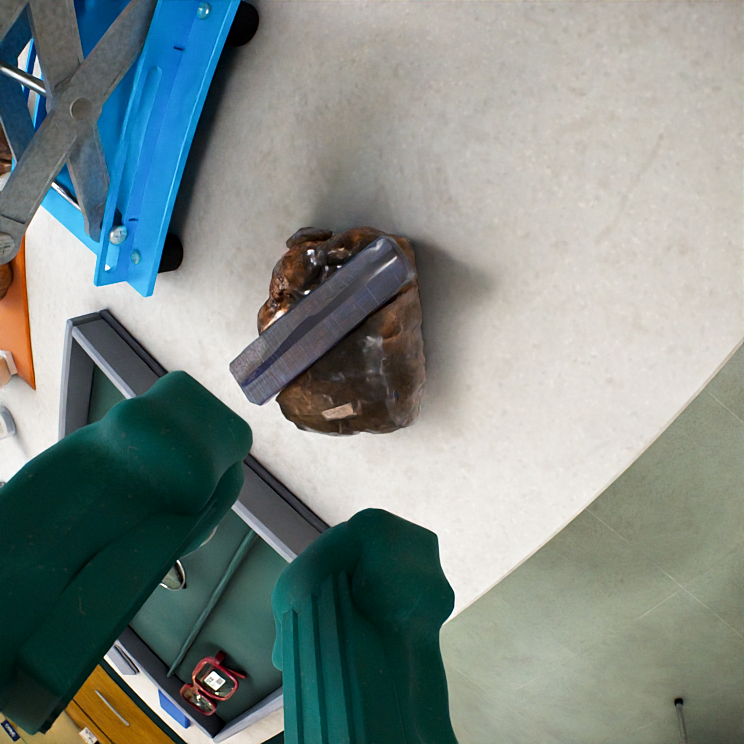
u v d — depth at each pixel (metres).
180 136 0.170
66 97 0.134
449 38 0.130
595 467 0.156
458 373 0.171
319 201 0.176
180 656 0.371
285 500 0.233
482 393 0.169
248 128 0.180
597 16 0.106
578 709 1.231
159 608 0.373
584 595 1.103
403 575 0.055
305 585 0.062
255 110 0.175
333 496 0.224
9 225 0.148
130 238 0.202
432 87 0.140
